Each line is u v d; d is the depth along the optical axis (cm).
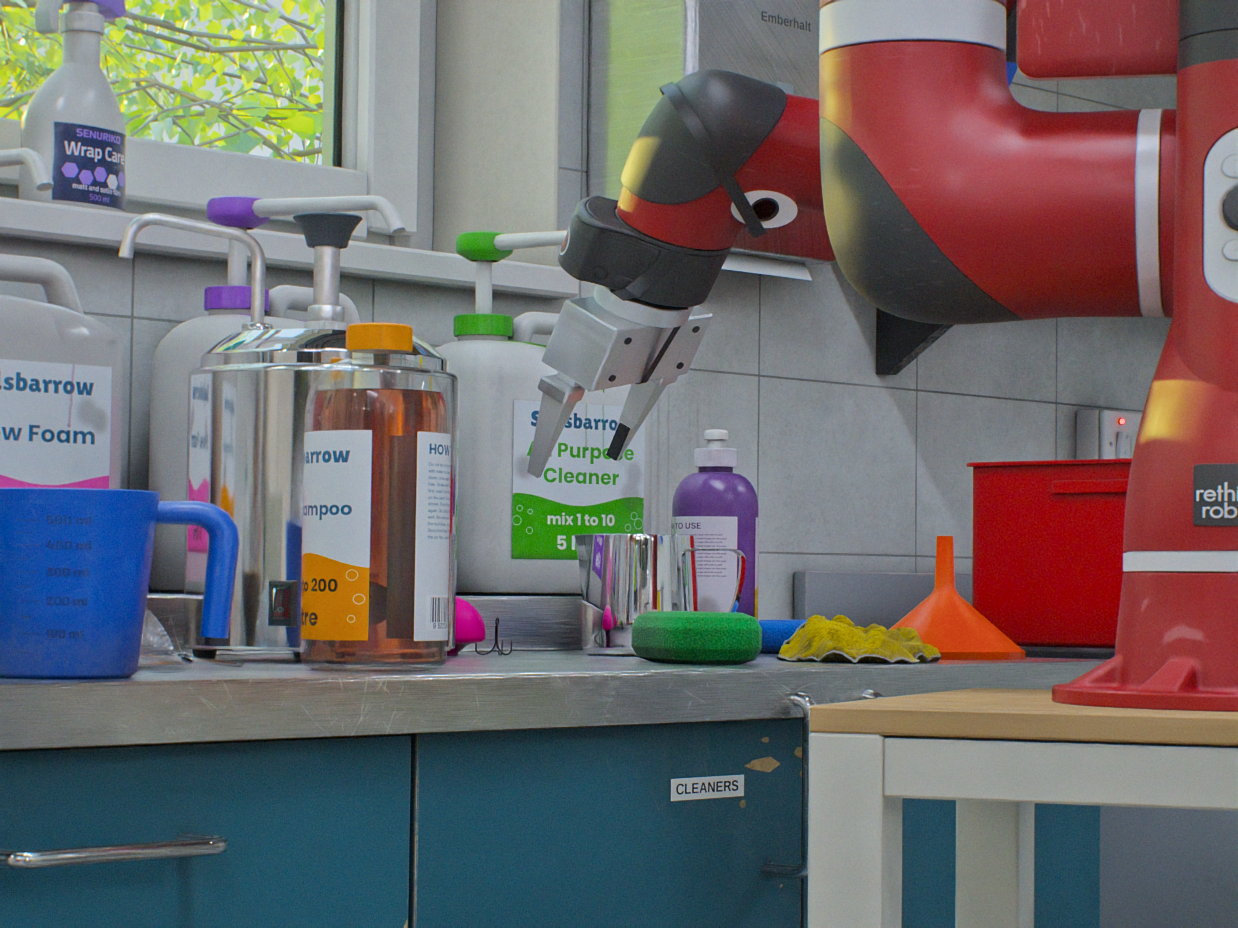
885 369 290.4
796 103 188.2
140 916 150.2
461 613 204.4
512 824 170.2
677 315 193.4
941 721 141.4
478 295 237.7
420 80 268.6
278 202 214.7
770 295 279.6
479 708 165.3
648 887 178.6
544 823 172.2
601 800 175.8
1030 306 160.3
